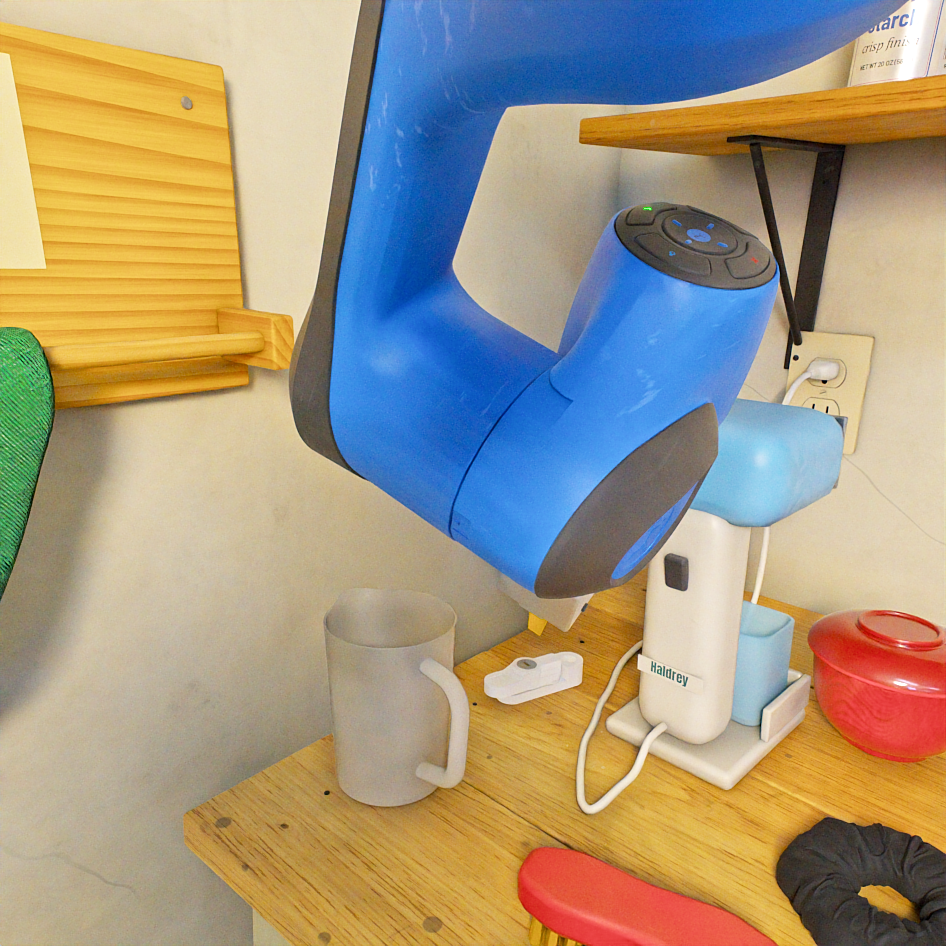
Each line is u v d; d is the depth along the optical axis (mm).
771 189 842
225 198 590
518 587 506
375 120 276
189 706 679
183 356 530
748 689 699
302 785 595
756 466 535
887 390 807
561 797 586
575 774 610
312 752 631
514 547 336
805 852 513
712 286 335
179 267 575
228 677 700
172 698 666
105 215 536
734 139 680
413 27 241
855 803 594
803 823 572
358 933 479
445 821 562
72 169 518
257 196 628
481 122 288
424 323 354
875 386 813
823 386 838
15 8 502
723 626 586
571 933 445
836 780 616
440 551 860
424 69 246
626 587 919
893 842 526
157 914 703
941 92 549
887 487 824
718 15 184
